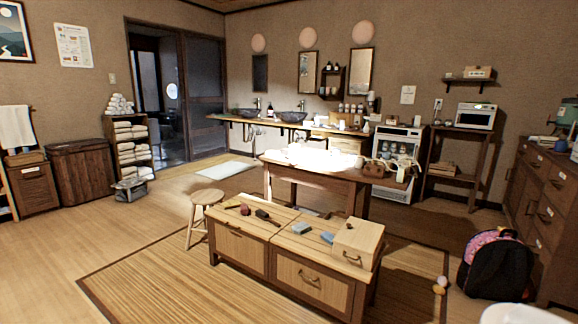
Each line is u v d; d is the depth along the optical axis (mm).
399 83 2969
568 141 1487
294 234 1431
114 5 2879
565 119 2070
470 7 2456
